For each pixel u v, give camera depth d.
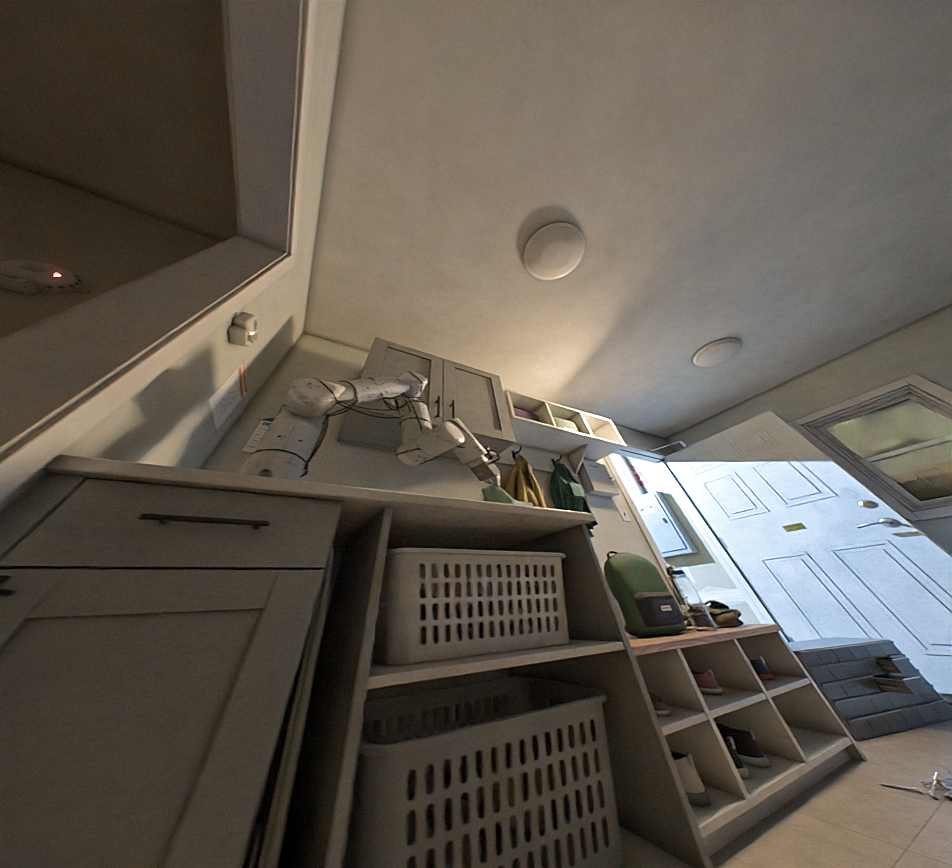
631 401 2.633
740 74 1.017
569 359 2.145
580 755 0.592
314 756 0.541
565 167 1.206
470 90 1.015
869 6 0.912
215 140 1.086
